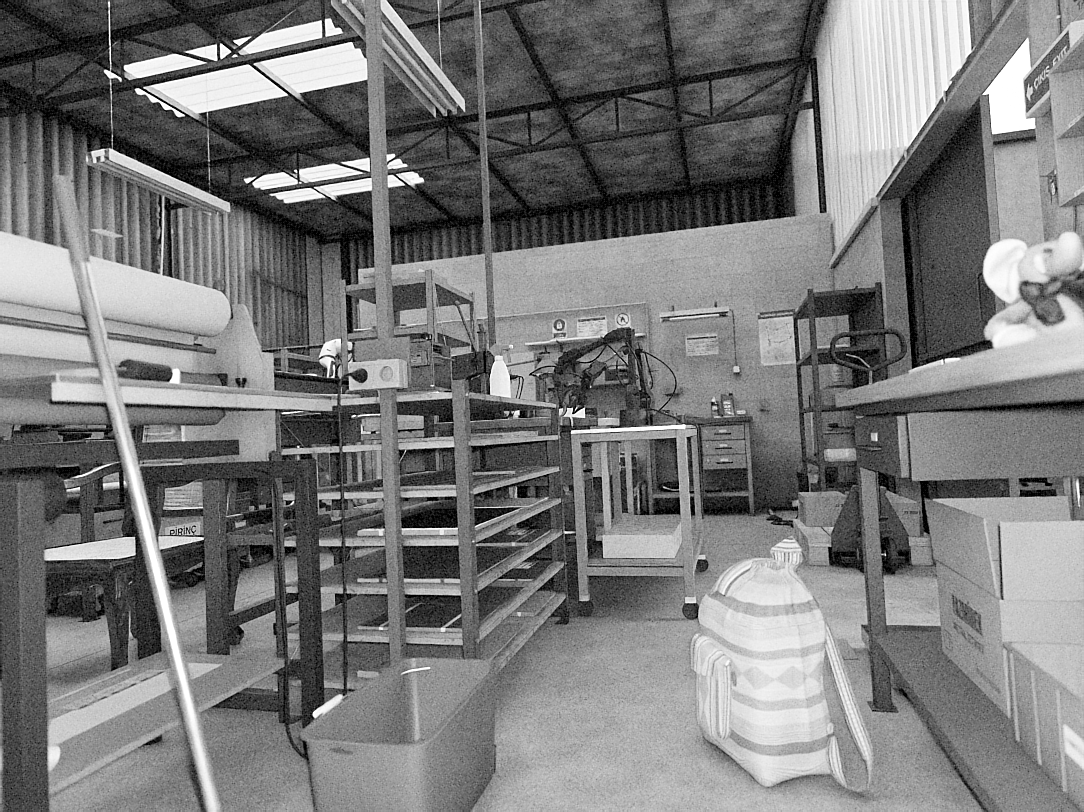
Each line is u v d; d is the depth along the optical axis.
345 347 3.400
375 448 1.889
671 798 1.444
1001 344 0.994
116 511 3.438
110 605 2.205
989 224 3.125
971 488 3.653
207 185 9.506
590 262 6.864
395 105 7.698
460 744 1.366
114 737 1.293
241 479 4.489
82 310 1.391
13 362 1.270
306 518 1.731
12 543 1.021
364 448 1.898
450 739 1.315
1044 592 1.282
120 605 2.213
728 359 6.493
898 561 3.388
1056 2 2.101
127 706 1.447
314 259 12.159
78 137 7.763
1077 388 0.708
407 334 3.329
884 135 4.379
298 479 1.741
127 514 2.898
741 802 1.416
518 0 4.955
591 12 6.196
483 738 1.498
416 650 2.088
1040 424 1.355
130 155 8.448
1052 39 2.154
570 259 6.918
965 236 3.526
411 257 11.961
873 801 1.396
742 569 1.665
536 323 6.992
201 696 1.488
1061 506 1.635
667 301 6.656
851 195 5.549
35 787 1.020
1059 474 1.344
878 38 4.397
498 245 11.550
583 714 1.896
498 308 7.103
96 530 3.328
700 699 1.625
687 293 6.609
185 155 8.679
